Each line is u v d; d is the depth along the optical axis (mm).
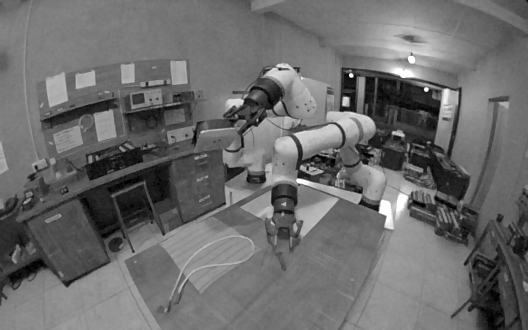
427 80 3427
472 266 947
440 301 922
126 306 1136
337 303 424
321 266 546
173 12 1538
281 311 423
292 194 662
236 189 1377
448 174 2364
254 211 826
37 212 839
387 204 1105
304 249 617
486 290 563
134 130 1870
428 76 3339
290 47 3231
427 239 1622
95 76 1309
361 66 4836
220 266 560
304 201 890
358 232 673
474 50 994
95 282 1272
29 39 522
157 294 457
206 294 471
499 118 1078
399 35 2199
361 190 2496
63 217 1047
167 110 2099
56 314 859
